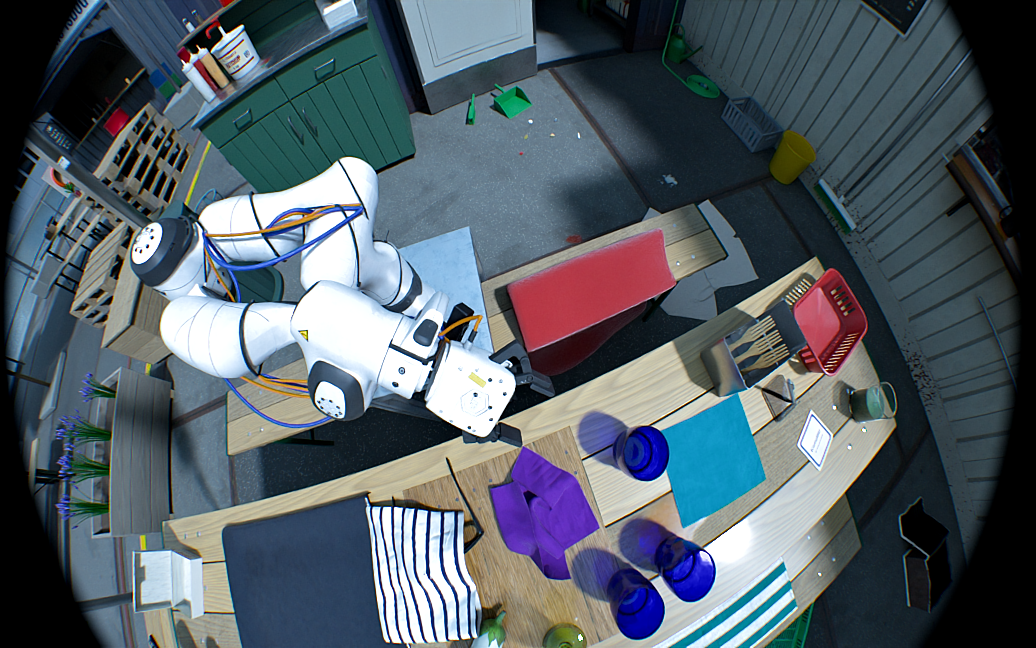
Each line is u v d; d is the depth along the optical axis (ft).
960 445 2.316
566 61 7.500
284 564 1.539
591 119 6.434
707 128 6.154
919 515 2.507
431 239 2.756
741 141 5.955
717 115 6.336
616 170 5.781
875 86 2.969
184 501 3.910
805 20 3.691
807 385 1.681
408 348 1.053
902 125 2.739
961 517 2.053
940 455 2.741
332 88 4.369
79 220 7.426
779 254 4.788
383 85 4.755
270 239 1.296
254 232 1.185
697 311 4.539
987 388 1.849
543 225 5.411
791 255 4.755
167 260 0.967
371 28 4.220
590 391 1.862
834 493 1.372
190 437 4.423
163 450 4.105
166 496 3.790
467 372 1.153
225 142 4.026
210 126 3.650
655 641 1.257
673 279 3.093
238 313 1.139
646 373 1.866
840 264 4.568
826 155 4.576
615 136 6.166
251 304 1.234
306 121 4.604
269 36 4.096
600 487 1.646
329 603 1.445
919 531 2.305
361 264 1.420
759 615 1.797
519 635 1.357
